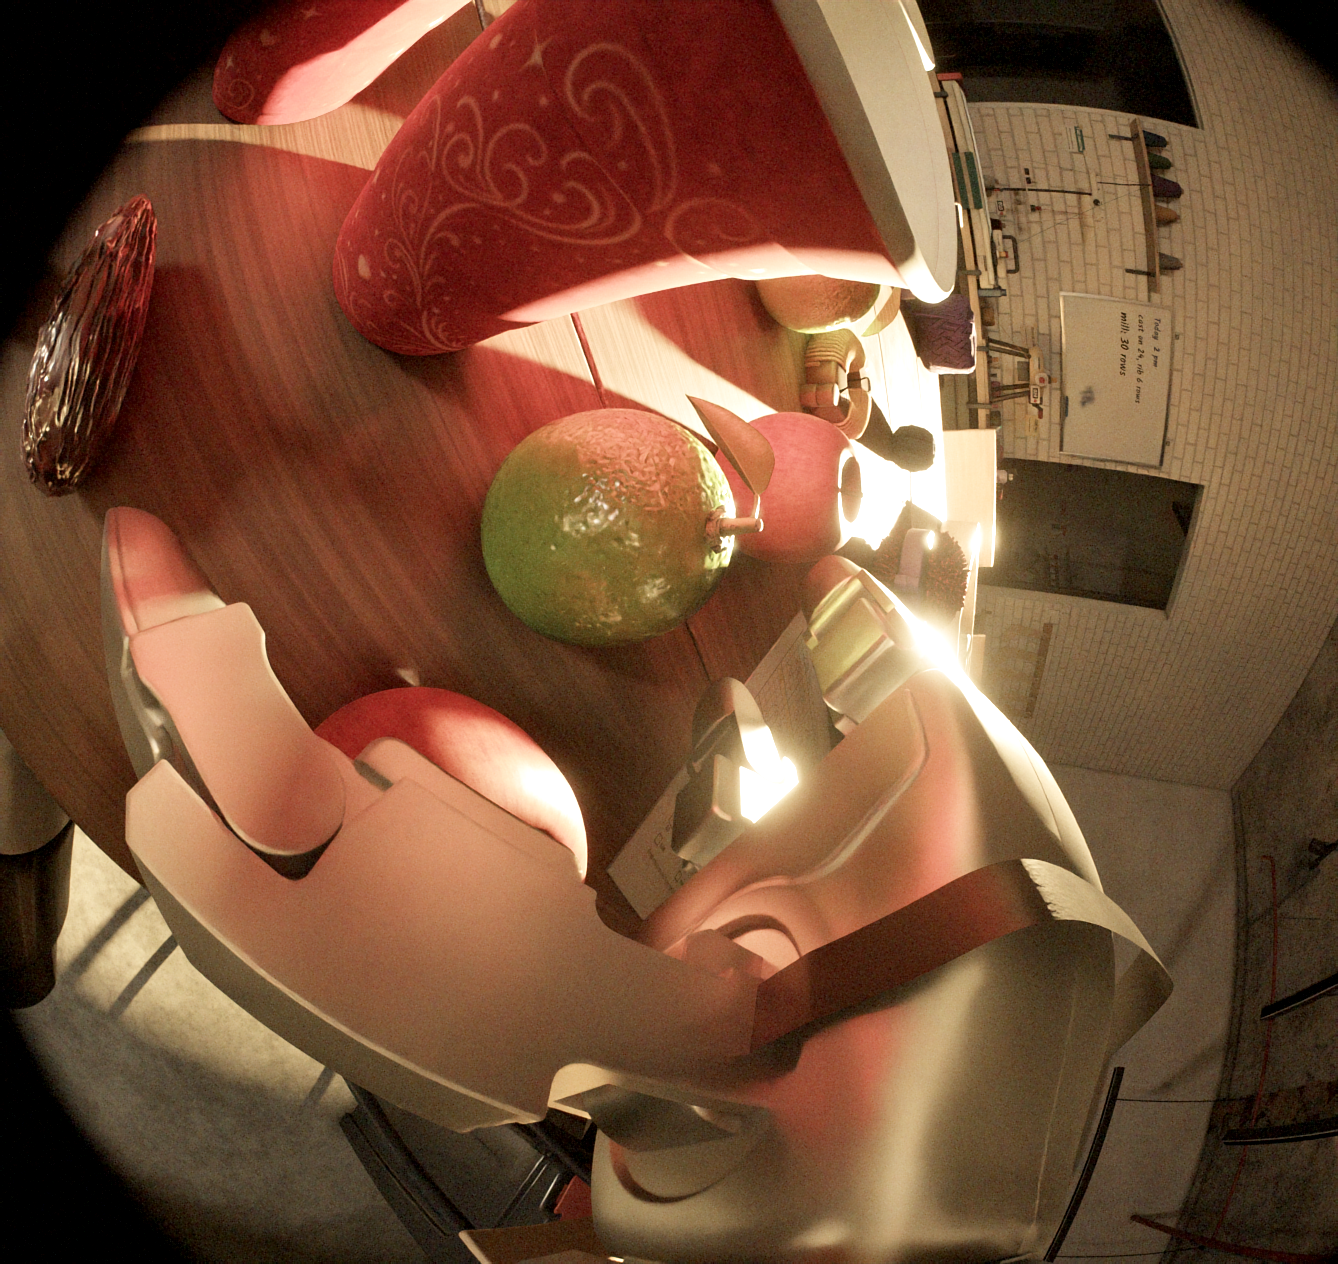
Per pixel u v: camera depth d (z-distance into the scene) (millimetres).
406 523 94
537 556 91
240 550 60
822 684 108
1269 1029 1212
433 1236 332
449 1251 309
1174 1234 744
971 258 1428
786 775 146
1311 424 1332
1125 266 1449
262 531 64
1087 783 3768
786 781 143
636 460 90
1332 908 1354
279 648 71
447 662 111
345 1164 454
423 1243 312
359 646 89
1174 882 2893
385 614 94
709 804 120
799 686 319
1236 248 1018
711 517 99
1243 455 1720
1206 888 2738
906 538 406
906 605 407
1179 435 1886
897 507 504
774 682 284
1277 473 1642
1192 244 1160
